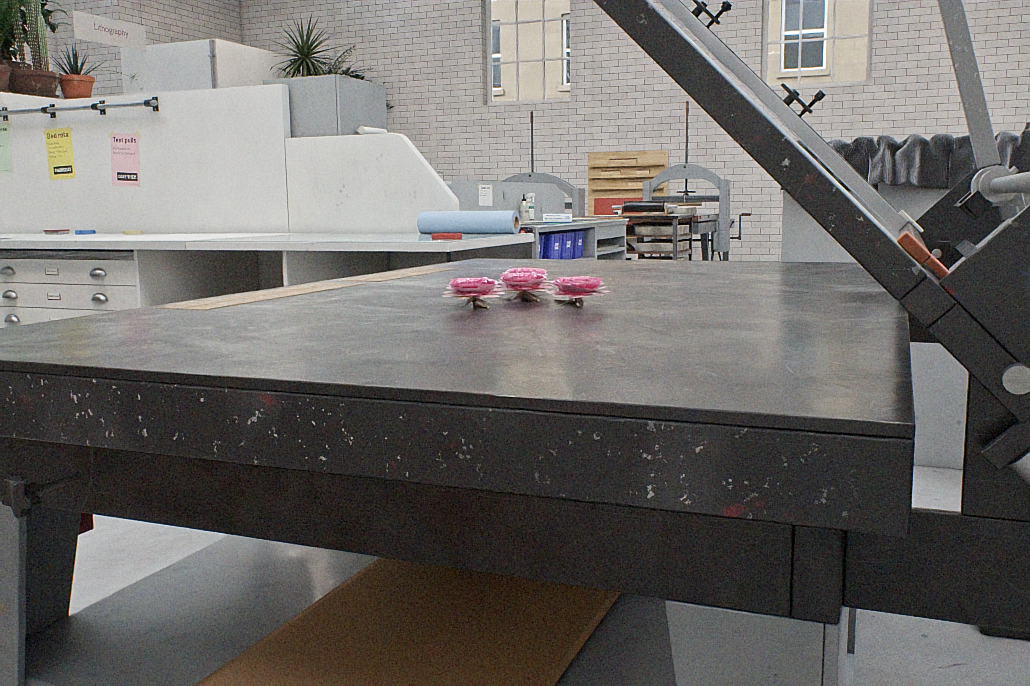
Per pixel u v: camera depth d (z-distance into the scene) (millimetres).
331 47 13912
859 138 3595
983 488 766
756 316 1342
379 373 932
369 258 4614
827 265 2335
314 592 1456
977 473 766
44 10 6244
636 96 12307
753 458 745
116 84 12340
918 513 788
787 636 805
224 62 11821
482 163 13262
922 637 2244
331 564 1569
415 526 932
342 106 4911
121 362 1021
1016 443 726
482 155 13245
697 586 830
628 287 1819
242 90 5005
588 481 801
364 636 1296
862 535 808
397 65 13547
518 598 1413
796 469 733
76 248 4371
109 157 5413
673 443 768
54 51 12595
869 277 1968
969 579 780
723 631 826
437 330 1242
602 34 12361
